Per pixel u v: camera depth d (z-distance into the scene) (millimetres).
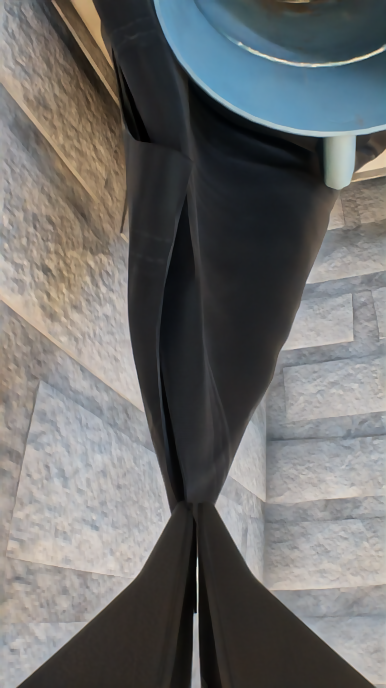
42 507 176
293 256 148
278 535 467
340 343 551
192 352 97
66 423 200
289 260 146
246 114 135
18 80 192
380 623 385
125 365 254
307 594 429
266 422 539
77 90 240
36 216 198
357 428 493
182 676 54
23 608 157
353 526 442
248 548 412
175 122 99
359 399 505
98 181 252
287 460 504
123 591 56
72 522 192
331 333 558
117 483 229
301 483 486
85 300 227
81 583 191
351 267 593
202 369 97
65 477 193
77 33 248
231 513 377
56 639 168
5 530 158
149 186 87
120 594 56
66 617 178
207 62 133
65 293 212
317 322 573
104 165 260
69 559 186
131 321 92
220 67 138
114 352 245
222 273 138
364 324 549
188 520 79
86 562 196
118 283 259
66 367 210
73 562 188
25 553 163
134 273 90
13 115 193
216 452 102
